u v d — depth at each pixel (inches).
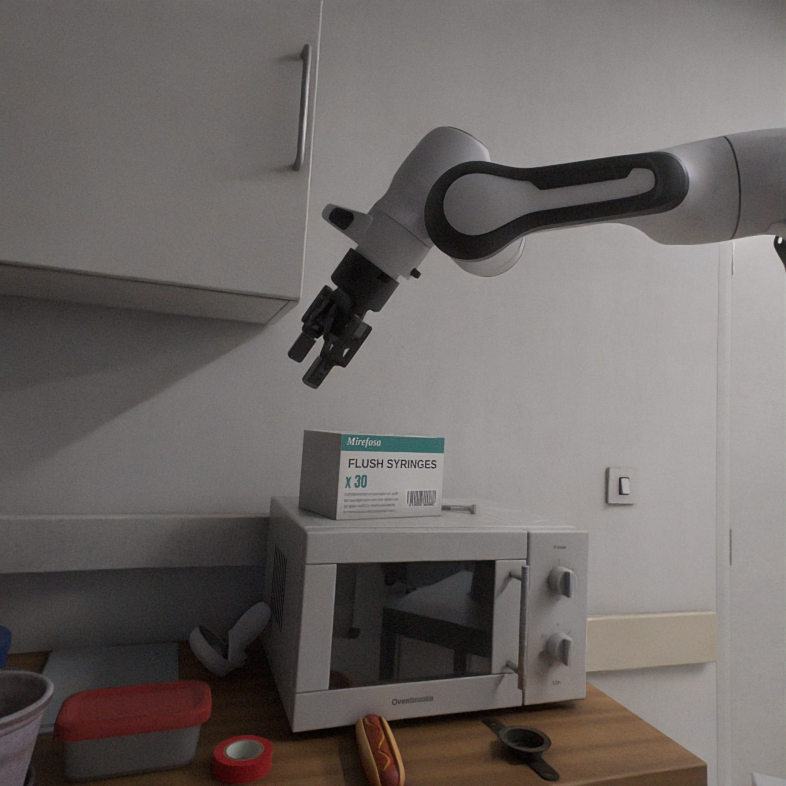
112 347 45.16
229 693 37.34
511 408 56.31
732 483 65.54
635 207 23.94
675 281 63.89
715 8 68.10
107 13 35.13
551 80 60.14
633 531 60.05
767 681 65.28
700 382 64.16
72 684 37.11
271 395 48.88
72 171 33.96
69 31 34.40
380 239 28.26
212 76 36.90
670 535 61.54
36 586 42.62
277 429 48.87
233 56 37.41
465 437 54.51
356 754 31.44
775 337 69.04
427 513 40.38
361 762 30.76
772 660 65.72
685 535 62.17
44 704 25.81
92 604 43.69
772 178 24.36
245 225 36.98
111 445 44.72
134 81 35.37
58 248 33.47
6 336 42.95
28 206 33.12
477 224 24.00
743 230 25.74
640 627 58.39
